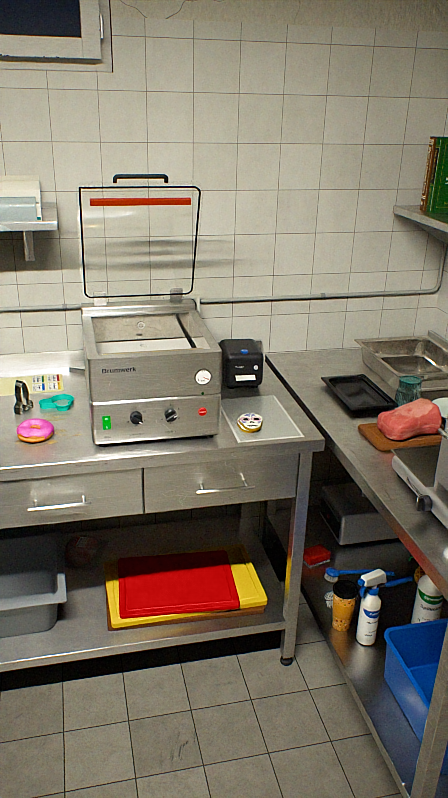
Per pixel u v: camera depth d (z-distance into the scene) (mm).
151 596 2269
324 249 2456
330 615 2284
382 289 2576
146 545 2612
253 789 1921
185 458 1869
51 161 2130
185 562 2437
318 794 1912
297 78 2189
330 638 2188
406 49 2227
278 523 2765
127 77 2078
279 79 2178
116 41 2031
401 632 2010
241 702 2194
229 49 2109
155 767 1977
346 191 2383
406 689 1887
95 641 2153
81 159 2147
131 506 1909
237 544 2565
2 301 2278
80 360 2400
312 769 1982
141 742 2051
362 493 2675
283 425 2020
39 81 2030
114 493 1879
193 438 1931
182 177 2239
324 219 2408
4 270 2237
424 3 2180
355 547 2630
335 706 2188
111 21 2006
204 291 2421
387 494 1684
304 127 2259
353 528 2591
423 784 1609
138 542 2628
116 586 2333
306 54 2165
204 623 2237
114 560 2462
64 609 2282
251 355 2202
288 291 2493
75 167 2153
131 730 2089
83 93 2070
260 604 2288
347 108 2264
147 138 2164
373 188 2401
